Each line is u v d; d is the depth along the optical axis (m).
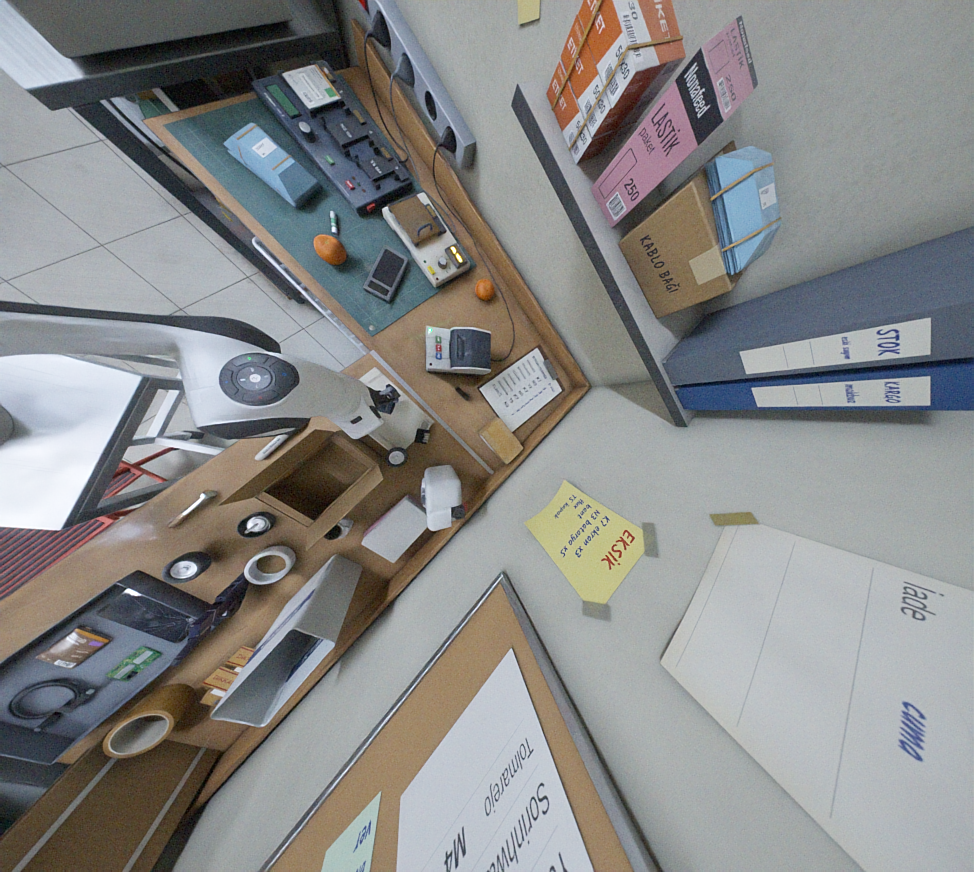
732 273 0.262
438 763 0.257
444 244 0.603
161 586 0.442
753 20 0.222
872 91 0.208
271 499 0.456
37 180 0.826
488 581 0.434
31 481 0.417
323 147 0.492
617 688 0.225
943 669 0.143
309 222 0.512
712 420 0.395
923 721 0.136
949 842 0.114
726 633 0.207
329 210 0.525
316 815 0.298
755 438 0.326
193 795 0.440
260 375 0.237
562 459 0.593
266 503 0.453
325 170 0.496
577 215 0.293
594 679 0.240
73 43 0.361
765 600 0.208
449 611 0.437
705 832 0.151
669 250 0.284
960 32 0.175
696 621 0.224
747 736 0.165
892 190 0.232
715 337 0.331
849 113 0.221
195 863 0.366
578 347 0.731
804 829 0.135
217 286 1.029
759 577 0.221
